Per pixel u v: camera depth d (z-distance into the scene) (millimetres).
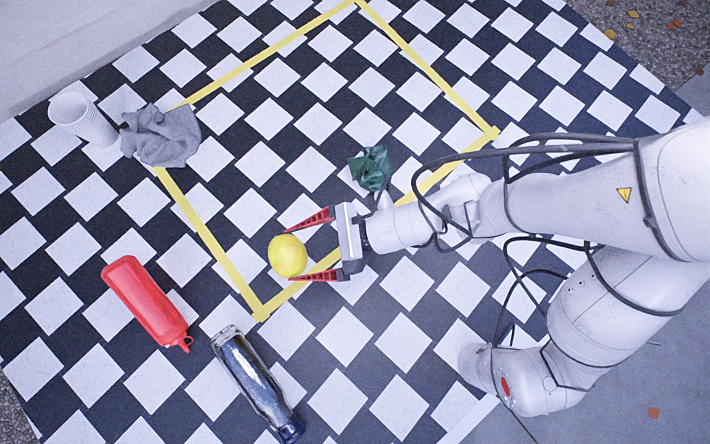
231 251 916
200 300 879
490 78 1084
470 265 919
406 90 1065
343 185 974
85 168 971
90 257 903
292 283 896
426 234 580
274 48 1097
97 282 886
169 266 901
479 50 1113
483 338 869
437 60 1098
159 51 1085
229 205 951
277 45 1101
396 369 845
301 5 1147
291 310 877
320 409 817
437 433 808
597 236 313
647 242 267
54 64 1180
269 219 942
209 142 1002
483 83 1078
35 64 1147
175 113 1024
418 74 1082
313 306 881
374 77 1076
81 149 987
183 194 957
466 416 822
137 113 984
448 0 1167
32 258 899
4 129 999
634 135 1039
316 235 933
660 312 341
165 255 909
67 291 878
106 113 1021
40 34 1088
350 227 590
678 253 252
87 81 1049
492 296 898
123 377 827
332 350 853
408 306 887
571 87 1081
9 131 998
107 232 922
